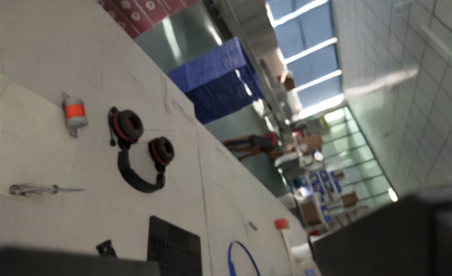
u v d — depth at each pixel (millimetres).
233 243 1102
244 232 1271
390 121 8130
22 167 433
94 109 639
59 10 657
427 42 4601
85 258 72
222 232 1044
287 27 9362
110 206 572
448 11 3804
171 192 814
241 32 5941
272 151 4201
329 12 9154
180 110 1113
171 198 802
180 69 2825
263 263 1357
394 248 57
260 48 6644
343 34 9331
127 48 898
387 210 58
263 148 4011
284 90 8642
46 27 596
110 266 84
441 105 4962
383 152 10403
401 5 4551
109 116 663
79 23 710
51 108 527
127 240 581
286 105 9228
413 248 50
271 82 8204
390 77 6782
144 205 676
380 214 61
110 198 581
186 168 966
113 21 879
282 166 7681
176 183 862
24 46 524
